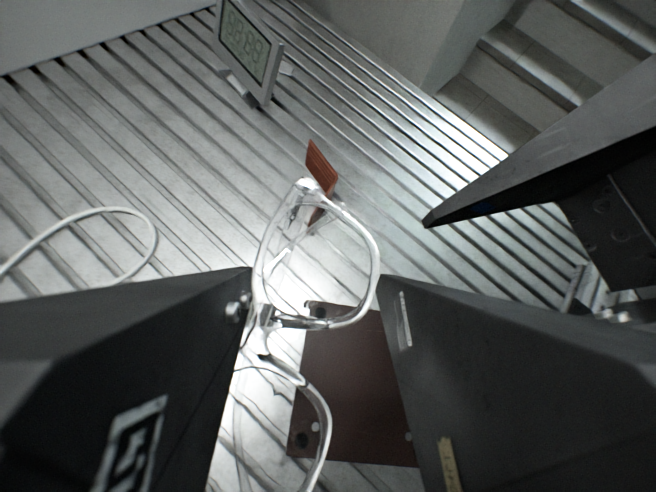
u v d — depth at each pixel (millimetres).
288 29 523
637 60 1157
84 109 366
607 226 129
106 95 381
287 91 464
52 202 322
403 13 870
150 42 437
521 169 102
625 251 124
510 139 1253
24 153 326
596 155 96
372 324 265
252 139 403
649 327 79
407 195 422
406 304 86
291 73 472
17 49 355
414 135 478
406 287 87
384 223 393
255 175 381
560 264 431
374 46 1004
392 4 873
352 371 245
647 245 116
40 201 309
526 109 1304
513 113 1339
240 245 336
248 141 400
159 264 319
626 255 124
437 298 68
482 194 108
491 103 1334
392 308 98
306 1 1058
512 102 1322
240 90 424
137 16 429
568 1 1156
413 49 923
